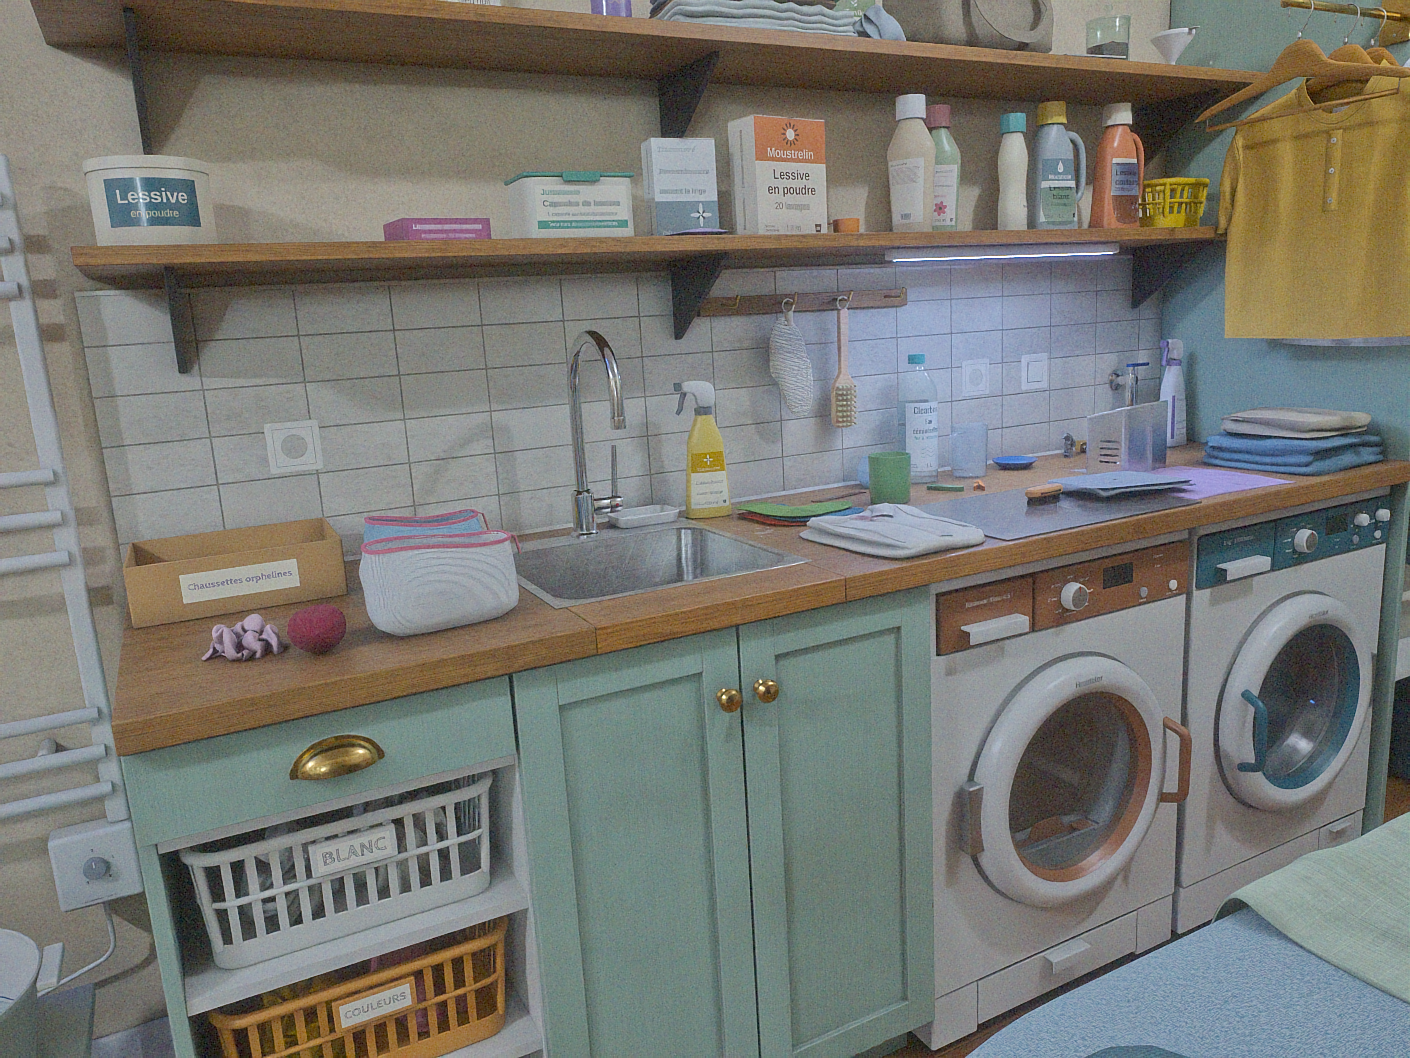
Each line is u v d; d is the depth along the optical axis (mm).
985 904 1766
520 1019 1431
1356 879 637
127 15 1310
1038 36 1904
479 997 1477
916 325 2233
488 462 1835
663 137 1889
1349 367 2197
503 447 1844
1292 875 643
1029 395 2419
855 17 1902
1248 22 2283
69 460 1543
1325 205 2017
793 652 1472
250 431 1646
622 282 1901
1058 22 2297
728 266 2007
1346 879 638
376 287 1701
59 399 1525
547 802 1317
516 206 1631
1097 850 1847
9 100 1442
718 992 1504
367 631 1323
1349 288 2002
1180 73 2111
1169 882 2000
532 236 1598
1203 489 1928
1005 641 1691
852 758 1554
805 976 1578
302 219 1641
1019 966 1835
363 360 1709
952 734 1667
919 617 1563
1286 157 2071
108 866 1574
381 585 1261
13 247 1410
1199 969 579
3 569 1451
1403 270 1908
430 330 1753
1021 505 1870
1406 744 2636
